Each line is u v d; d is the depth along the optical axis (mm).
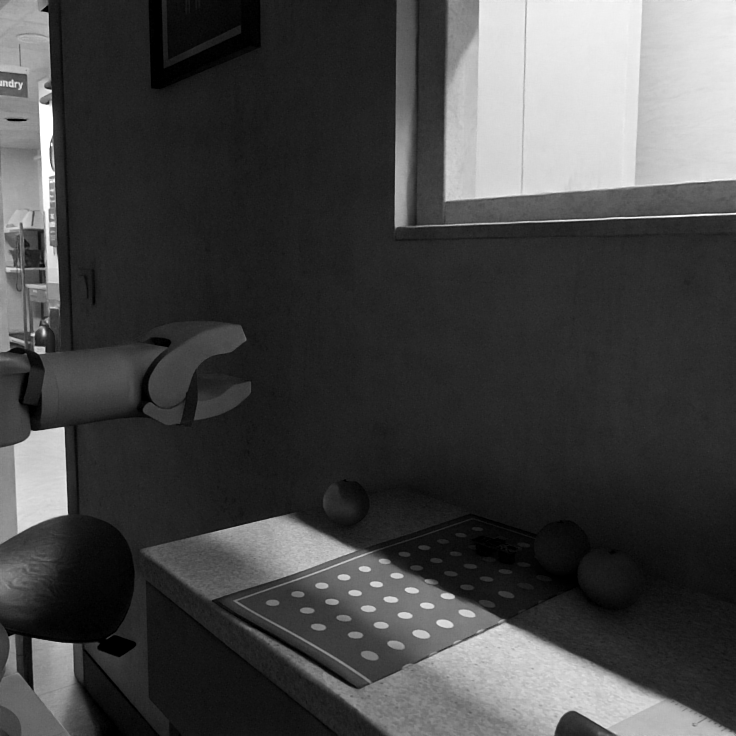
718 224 669
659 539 733
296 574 740
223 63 1319
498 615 657
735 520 674
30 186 10173
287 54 1167
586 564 670
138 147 1619
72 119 1922
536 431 841
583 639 620
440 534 838
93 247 1866
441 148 973
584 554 715
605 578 653
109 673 1976
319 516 909
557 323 809
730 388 670
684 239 694
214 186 1372
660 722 509
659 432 726
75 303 1995
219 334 723
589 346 780
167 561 784
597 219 764
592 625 642
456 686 556
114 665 1943
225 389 736
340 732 543
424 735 501
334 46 1075
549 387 823
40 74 5823
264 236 1252
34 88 6326
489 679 564
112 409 675
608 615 659
